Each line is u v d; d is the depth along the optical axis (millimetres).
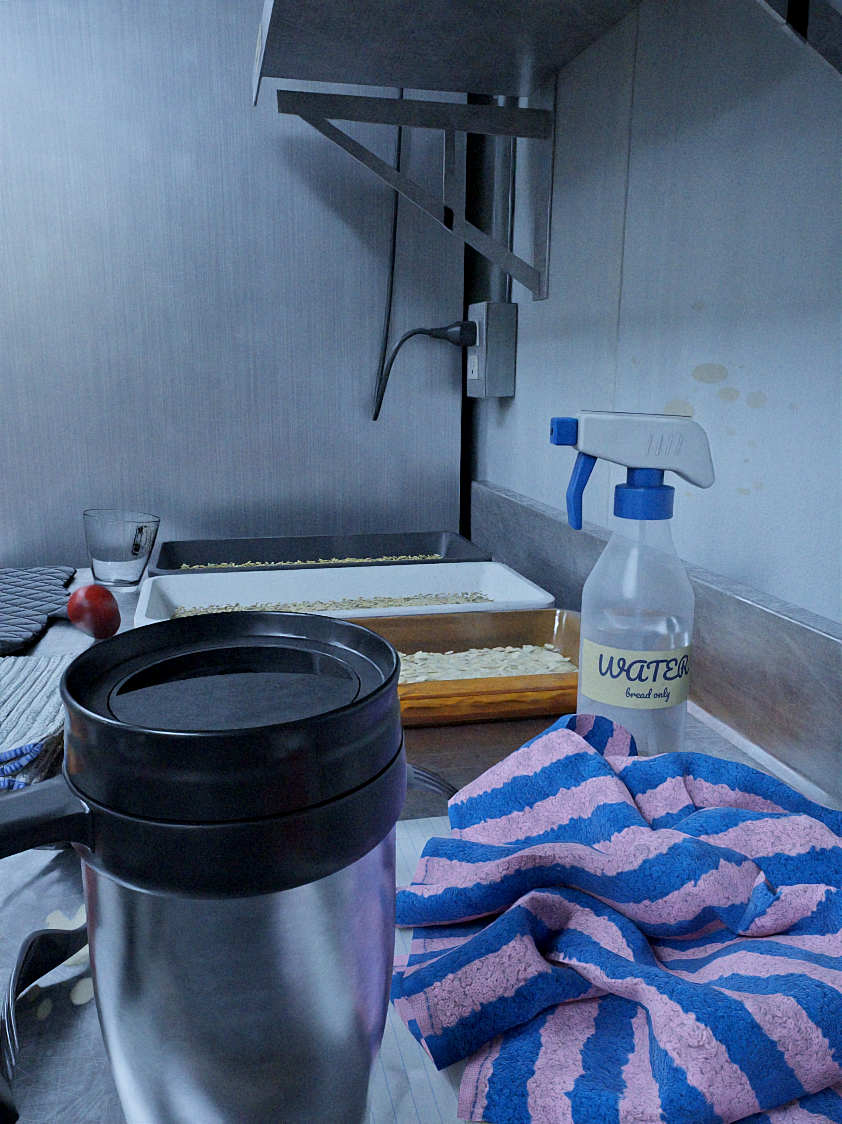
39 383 1133
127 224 1116
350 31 868
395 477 1259
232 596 929
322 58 944
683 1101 285
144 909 203
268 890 198
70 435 1154
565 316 991
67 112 1078
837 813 418
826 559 589
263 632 265
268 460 1215
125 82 1084
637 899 353
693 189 728
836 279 571
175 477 1193
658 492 534
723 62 683
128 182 1107
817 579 599
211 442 1194
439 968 339
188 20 1085
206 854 193
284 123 1131
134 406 1163
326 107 961
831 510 583
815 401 594
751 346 659
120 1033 218
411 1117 310
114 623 819
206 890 195
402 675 710
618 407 873
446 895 388
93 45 1069
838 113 565
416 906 394
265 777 192
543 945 361
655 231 790
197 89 1102
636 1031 331
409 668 725
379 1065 333
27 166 1080
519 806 465
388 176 989
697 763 445
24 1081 328
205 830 192
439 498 1280
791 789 427
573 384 976
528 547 1015
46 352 1127
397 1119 310
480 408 1309
